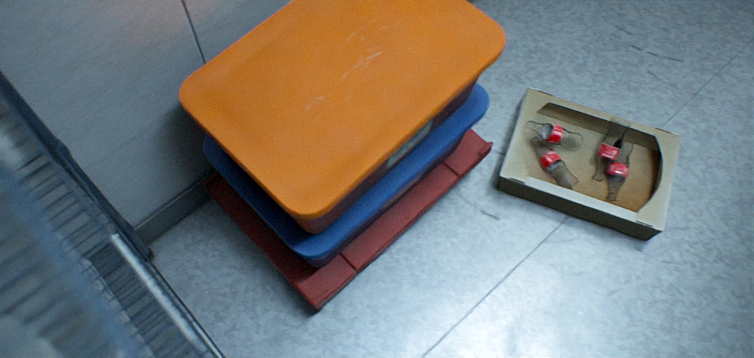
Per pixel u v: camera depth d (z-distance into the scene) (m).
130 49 1.163
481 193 1.718
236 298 1.584
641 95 1.865
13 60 1.006
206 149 1.387
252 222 1.534
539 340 1.541
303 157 1.147
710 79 1.894
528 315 1.568
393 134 1.165
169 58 1.250
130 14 1.107
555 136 1.705
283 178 1.127
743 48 1.948
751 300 1.588
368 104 1.200
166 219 1.627
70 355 0.819
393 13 1.300
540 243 1.656
